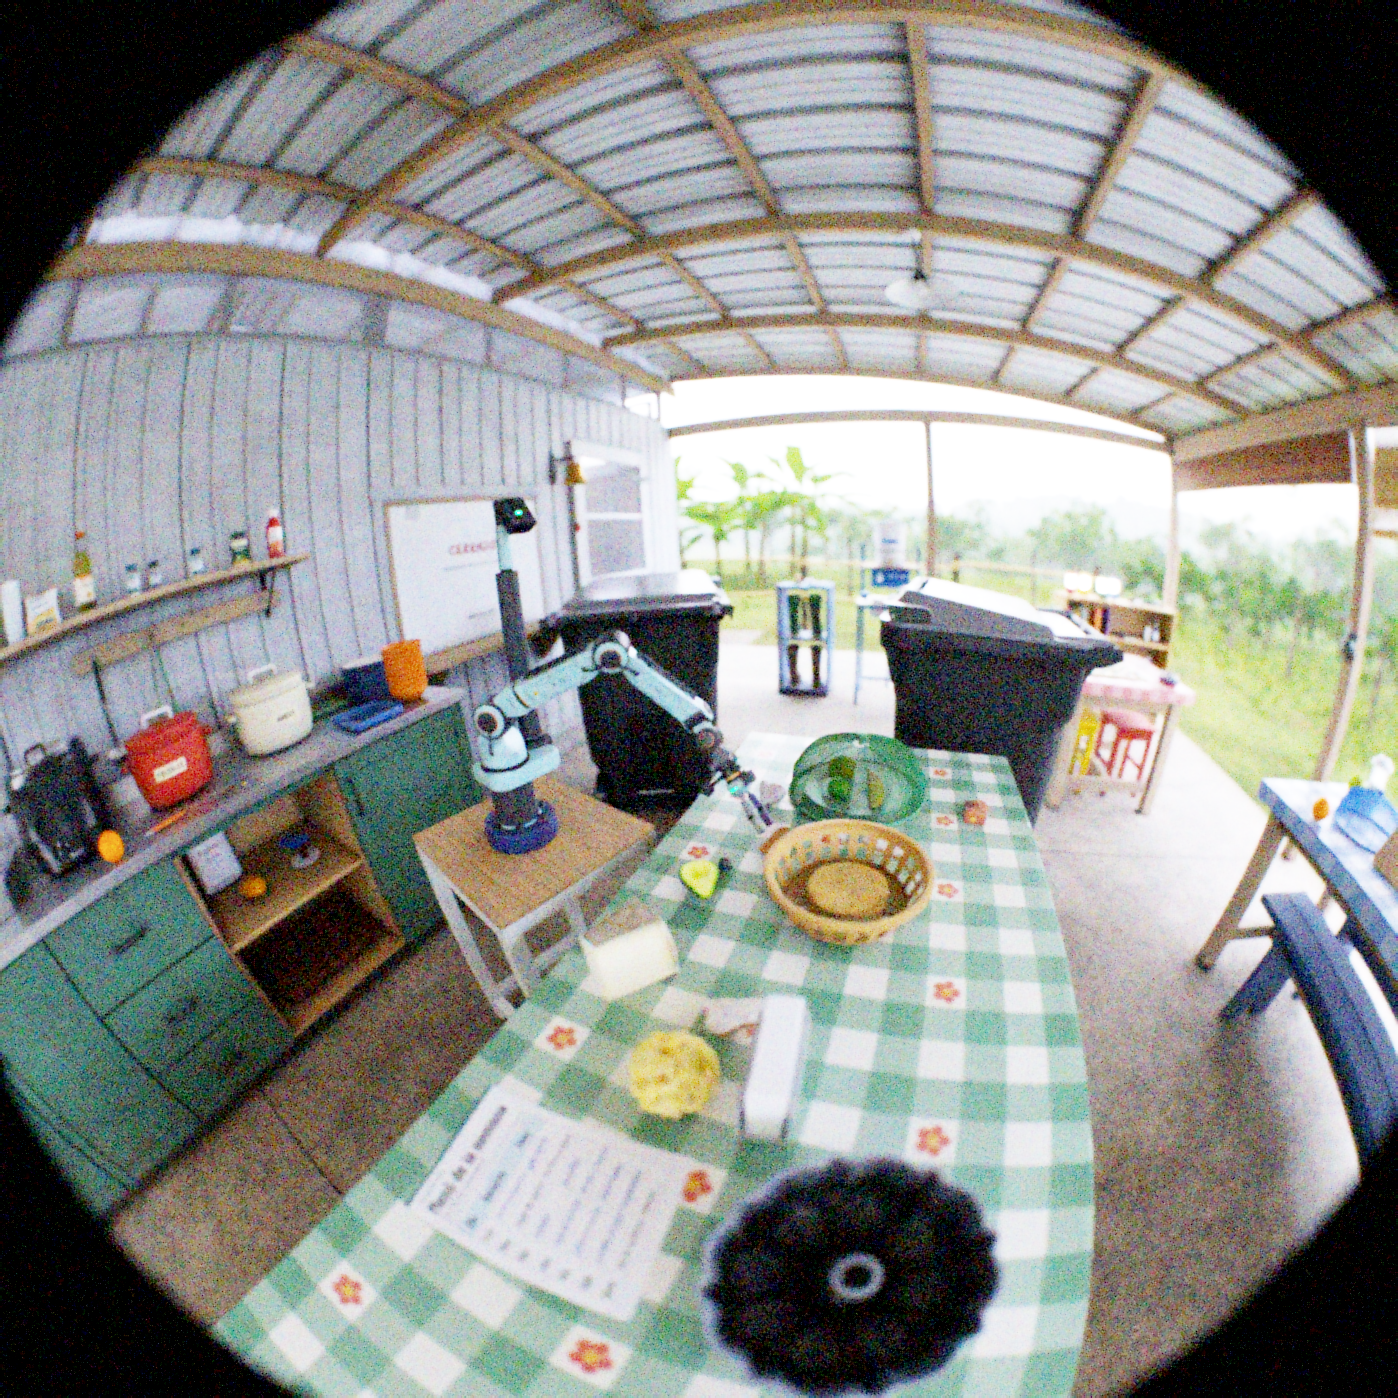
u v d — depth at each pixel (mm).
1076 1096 349
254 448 1068
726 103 655
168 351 556
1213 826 1680
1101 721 2295
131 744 650
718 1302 194
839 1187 311
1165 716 1797
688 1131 415
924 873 734
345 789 1205
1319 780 1037
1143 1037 863
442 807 1599
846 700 3977
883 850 842
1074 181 590
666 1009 595
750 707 3931
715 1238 238
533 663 2864
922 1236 247
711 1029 549
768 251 1694
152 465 689
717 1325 165
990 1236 191
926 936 680
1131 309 1221
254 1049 749
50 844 331
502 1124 401
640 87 564
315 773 1121
